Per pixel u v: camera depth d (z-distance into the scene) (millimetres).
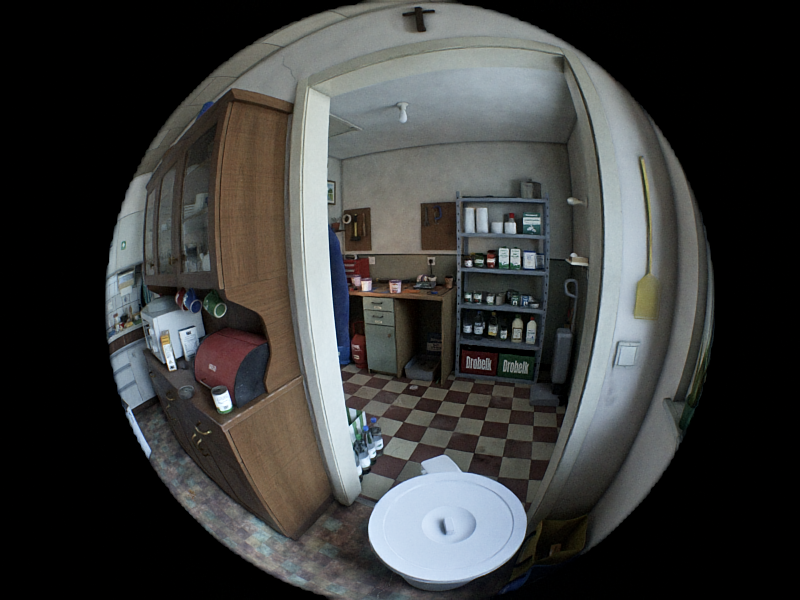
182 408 957
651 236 545
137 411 1525
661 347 595
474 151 2615
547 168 2382
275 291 990
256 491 832
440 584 565
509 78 1198
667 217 509
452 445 1858
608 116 505
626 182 550
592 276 732
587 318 774
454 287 2873
